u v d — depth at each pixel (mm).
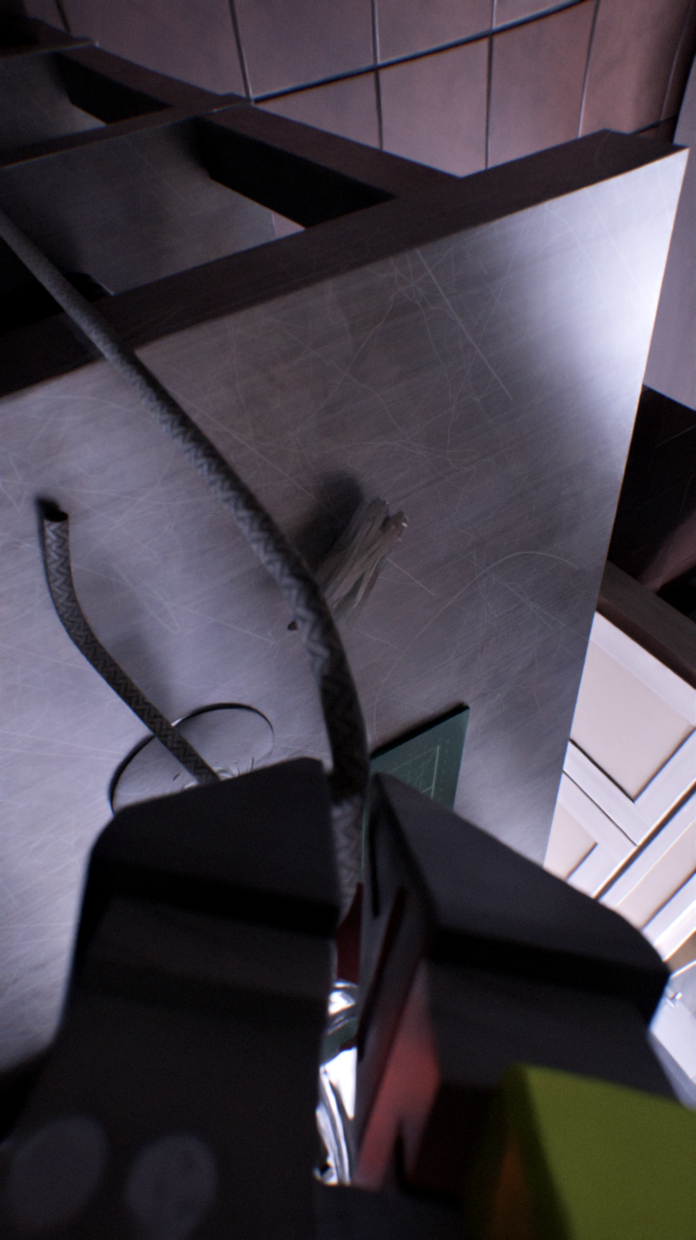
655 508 2191
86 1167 53
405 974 79
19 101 677
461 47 1072
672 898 1405
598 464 344
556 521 353
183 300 214
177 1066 61
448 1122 62
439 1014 68
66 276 463
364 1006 96
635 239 271
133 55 869
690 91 1161
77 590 230
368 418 252
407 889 87
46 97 685
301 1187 54
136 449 212
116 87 570
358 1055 93
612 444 340
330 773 378
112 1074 59
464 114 1134
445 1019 67
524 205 237
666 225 275
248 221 526
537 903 84
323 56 978
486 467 301
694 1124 57
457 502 305
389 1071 76
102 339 189
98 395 197
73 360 195
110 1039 62
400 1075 72
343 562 263
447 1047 64
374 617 320
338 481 262
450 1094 61
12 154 448
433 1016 67
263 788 106
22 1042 371
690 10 1255
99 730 271
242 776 110
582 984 75
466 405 274
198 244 517
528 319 265
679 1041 2771
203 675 283
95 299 435
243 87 949
